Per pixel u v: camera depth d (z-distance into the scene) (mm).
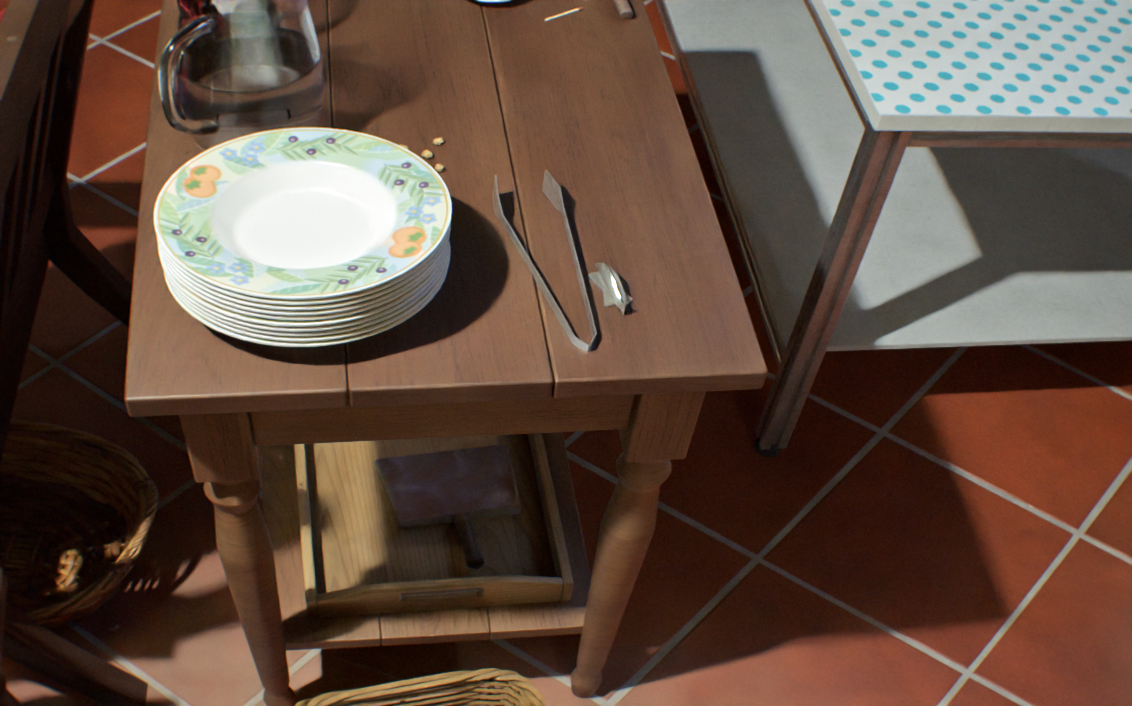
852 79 1502
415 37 1359
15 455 1839
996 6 1596
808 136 2141
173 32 1341
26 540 1804
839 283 1691
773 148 2114
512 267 1154
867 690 1758
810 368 1825
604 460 1976
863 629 1819
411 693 1422
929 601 1855
